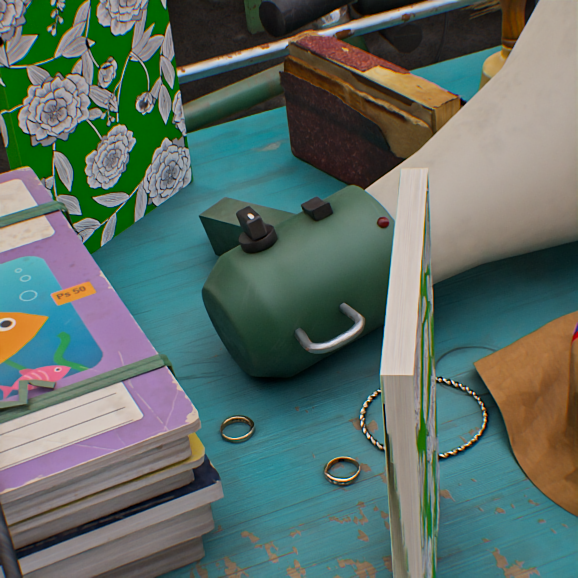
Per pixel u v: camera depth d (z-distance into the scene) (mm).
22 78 930
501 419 861
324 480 836
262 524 814
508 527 794
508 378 863
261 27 3288
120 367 769
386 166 1023
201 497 765
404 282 624
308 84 1047
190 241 1036
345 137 1045
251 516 820
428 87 980
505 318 934
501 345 914
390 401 587
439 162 894
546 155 881
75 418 743
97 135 1001
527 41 927
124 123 1018
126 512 754
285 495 830
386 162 1021
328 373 909
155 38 1014
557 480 810
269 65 3175
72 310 815
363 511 814
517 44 945
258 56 1110
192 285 995
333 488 831
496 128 890
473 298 953
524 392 857
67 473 716
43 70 942
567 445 822
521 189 884
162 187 1072
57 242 870
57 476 714
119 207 1043
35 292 832
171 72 1038
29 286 837
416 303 612
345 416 877
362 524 807
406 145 994
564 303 940
